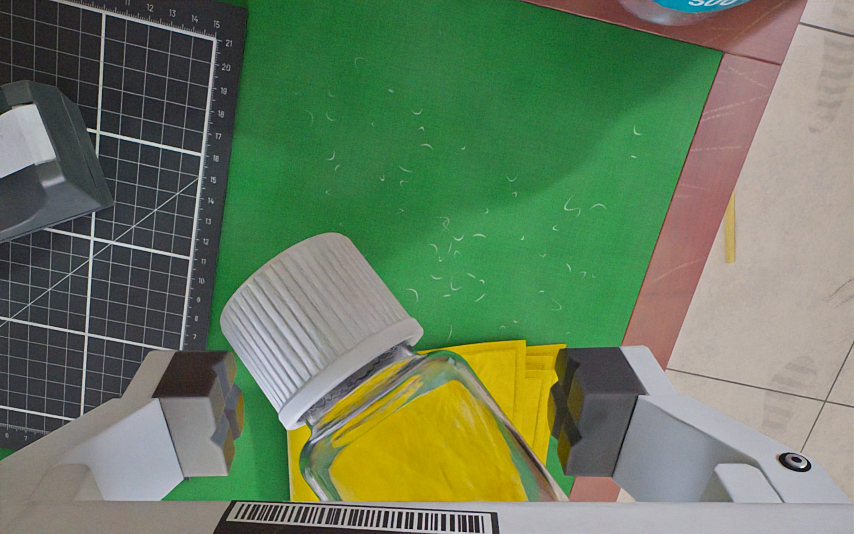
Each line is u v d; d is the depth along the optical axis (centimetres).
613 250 30.9
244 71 27.9
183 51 27.3
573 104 28.6
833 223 109.0
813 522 5.9
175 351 10.6
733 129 29.1
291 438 32.2
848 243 110.3
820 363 117.6
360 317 9.5
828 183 106.8
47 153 22.7
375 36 27.5
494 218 30.3
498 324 32.0
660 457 9.1
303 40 27.5
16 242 29.9
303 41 27.5
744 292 112.8
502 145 29.1
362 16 27.3
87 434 8.7
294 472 32.8
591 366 9.8
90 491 8.0
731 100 28.7
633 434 9.4
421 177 29.6
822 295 113.3
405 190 29.7
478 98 28.5
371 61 27.9
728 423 8.4
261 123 28.6
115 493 9.3
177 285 30.8
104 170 28.9
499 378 32.4
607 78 28.3
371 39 27.6
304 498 32.9
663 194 30.0
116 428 8.9
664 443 8.9
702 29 27.7
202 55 27.4
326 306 9.4
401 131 28.9
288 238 30.4
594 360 9.9
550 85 28.3
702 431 8.3
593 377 9.5
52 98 24.3
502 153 29.3
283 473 34.6
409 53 27.8
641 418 9.2
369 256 30.7
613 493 35.5
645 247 30.9
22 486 7.8
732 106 28.8
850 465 125.0
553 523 6.0
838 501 7.1
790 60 100.4
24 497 7.6
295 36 27.5
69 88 27.7
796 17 27.7
